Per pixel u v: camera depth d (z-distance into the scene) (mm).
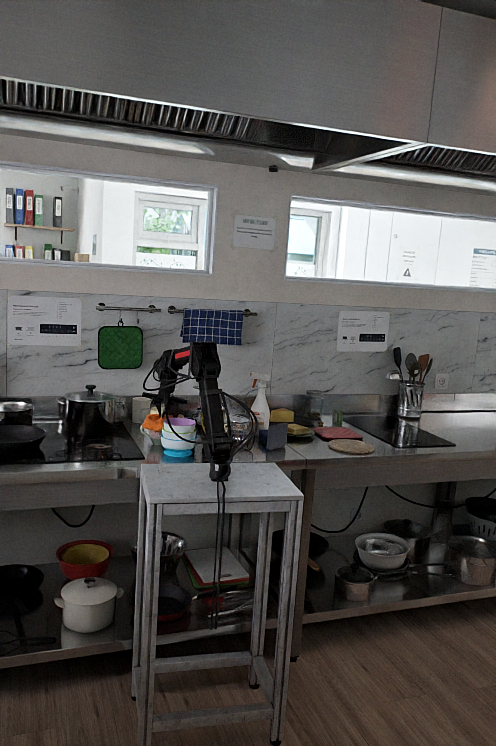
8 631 2288
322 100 1963
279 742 2101
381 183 3080
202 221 5440
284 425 2505
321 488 2457
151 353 2831
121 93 1761
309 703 2318
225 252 2874
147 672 1950
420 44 2042
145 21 1750
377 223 5753
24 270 2598
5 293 2581
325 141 2735
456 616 2987
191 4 1783
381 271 5855
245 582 2740
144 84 1778
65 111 2391
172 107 2458
